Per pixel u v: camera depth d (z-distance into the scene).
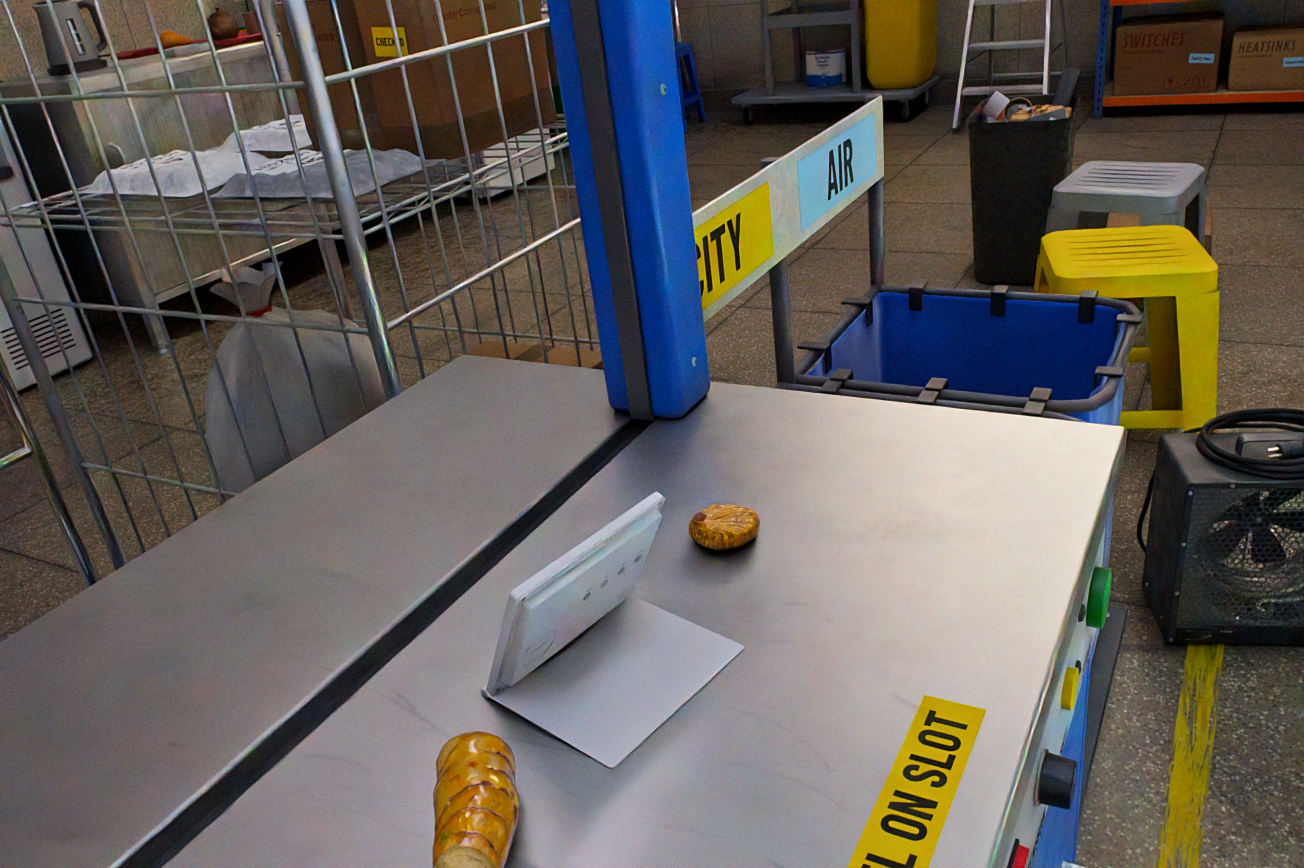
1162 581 1.677
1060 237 2.143
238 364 1.792
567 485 0.776
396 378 1.325
